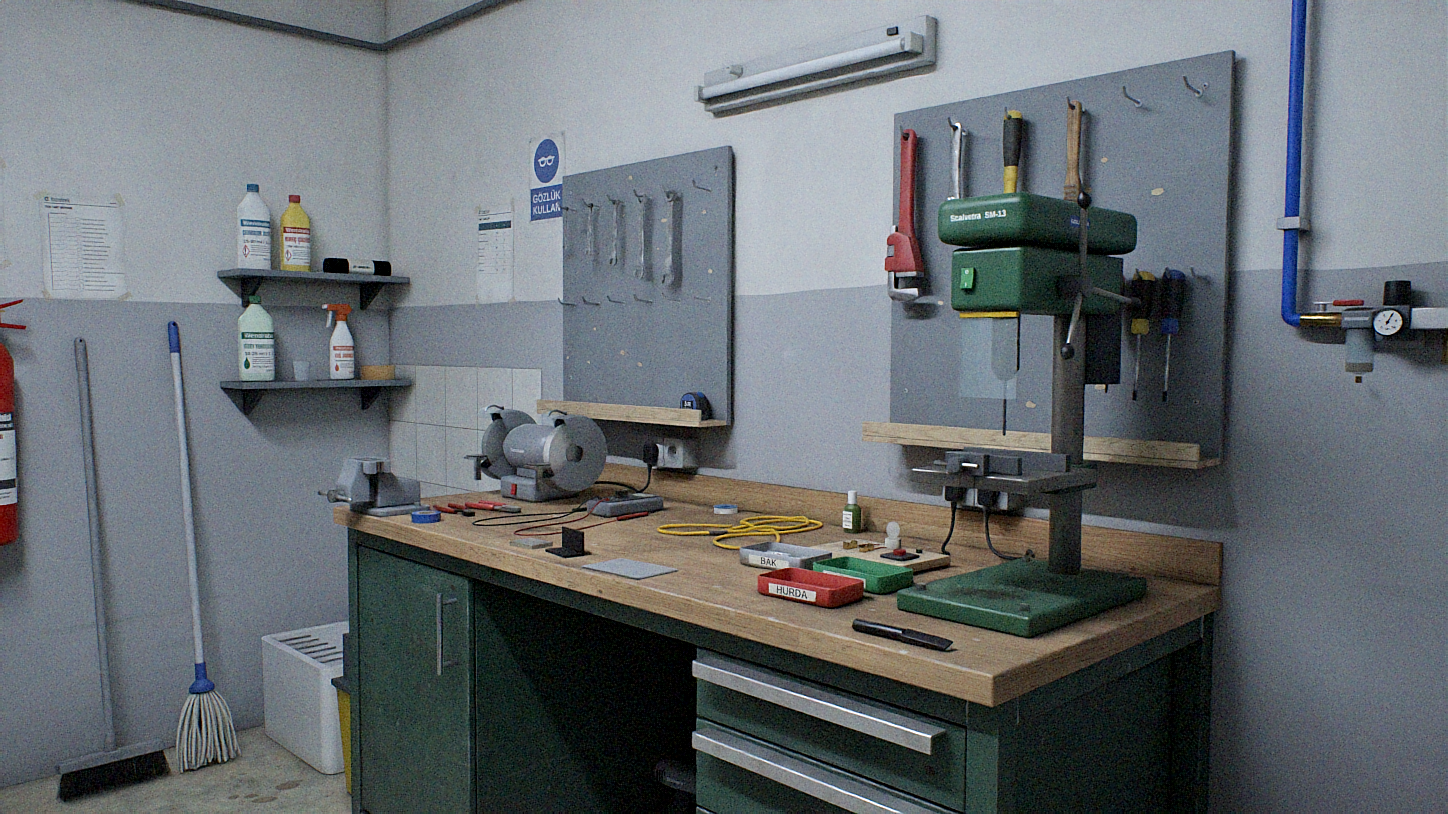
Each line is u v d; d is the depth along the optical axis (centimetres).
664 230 265.3
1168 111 174.7
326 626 356.7
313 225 357.4
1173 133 174.2
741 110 249.1
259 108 343.4
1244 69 169.0
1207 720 174.8
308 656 352.6
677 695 258.8
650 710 252.8
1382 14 155.1
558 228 302.8
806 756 152.2
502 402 326.0
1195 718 173.1
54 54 303.0
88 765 294.8
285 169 350.1
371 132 370.3
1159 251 176.6
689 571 182.2
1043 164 191.0
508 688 224.5
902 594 155.2
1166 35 177.7
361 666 252.8
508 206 320.4
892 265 208.9
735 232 252.0
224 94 335.7
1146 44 180.1
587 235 287.9
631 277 275.2
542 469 253.4
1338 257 160.4
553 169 303.2
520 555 196.2
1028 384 194.7
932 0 210.3
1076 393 165.2
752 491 248.2
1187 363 174.0
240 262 330.9
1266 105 166.9
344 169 364.1
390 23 369.1
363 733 253.4
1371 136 156.7
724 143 253.5
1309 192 162.9
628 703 247.9
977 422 202.8
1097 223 156.2
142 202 320.6
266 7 343.6
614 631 244.0
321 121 357.8
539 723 230.4
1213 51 172.3
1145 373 179.0
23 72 298.0
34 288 302.1
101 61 311.4
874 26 220.7
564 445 257.0
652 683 252.9
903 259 207.0
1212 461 168.9
